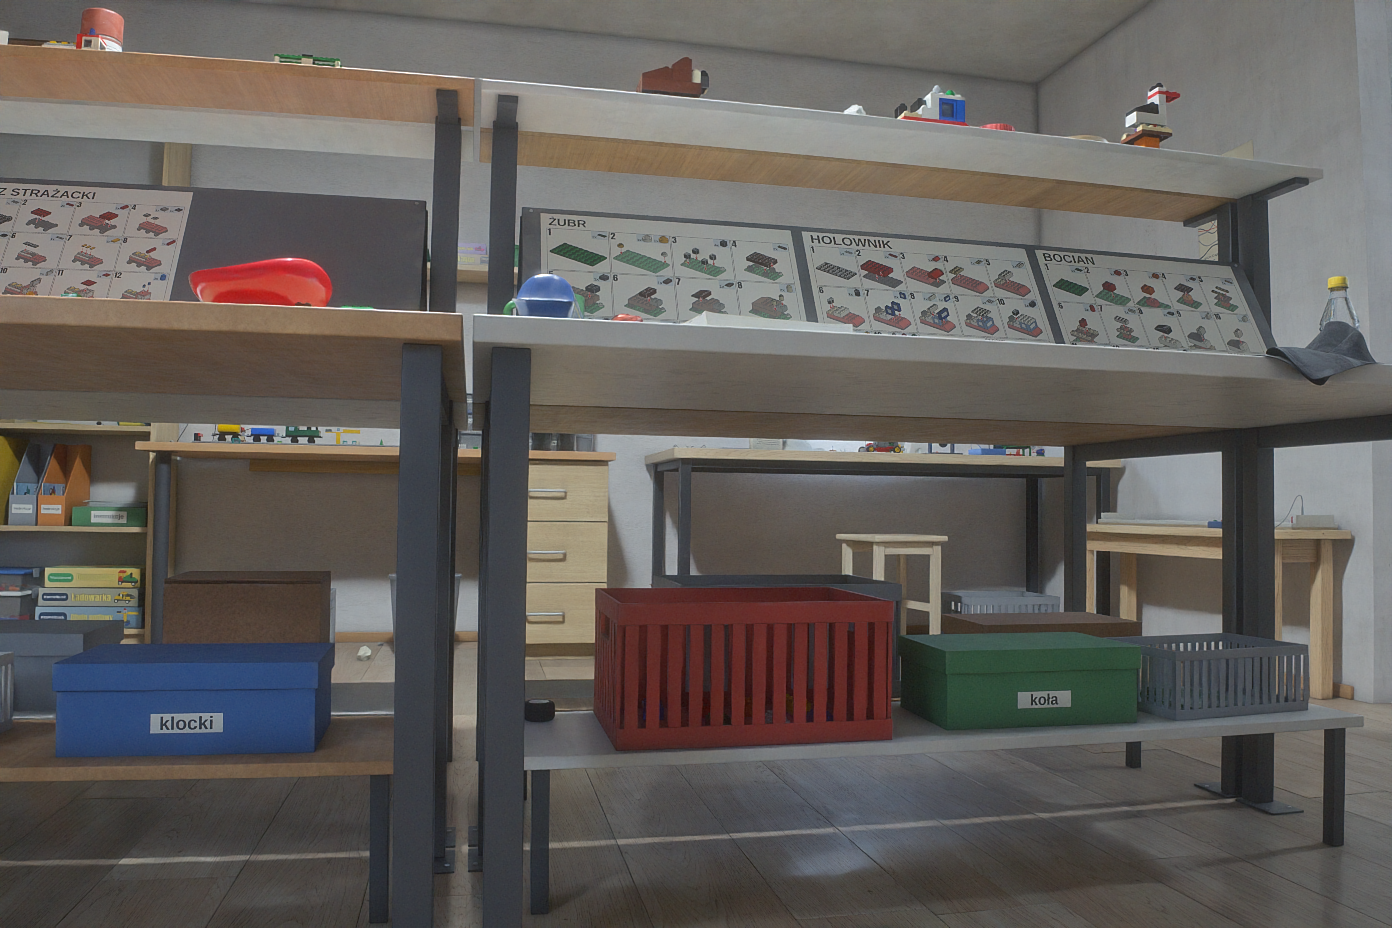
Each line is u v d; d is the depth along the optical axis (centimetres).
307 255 154.9
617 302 161.8
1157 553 350.2
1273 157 335.7
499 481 106.8
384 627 411.3
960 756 231.6
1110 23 419.9
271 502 404.1
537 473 368.5
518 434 107.5
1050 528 467.6
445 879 150.8
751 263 171.4
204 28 405.5
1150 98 188.2
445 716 160.0
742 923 136.5
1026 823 181.4
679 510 374.9
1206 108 368.2
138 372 131.1
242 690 134.8
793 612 147.3
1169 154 178.4
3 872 146.2
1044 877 154.1
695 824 180.0
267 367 125.4
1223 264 195.9
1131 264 190.3
